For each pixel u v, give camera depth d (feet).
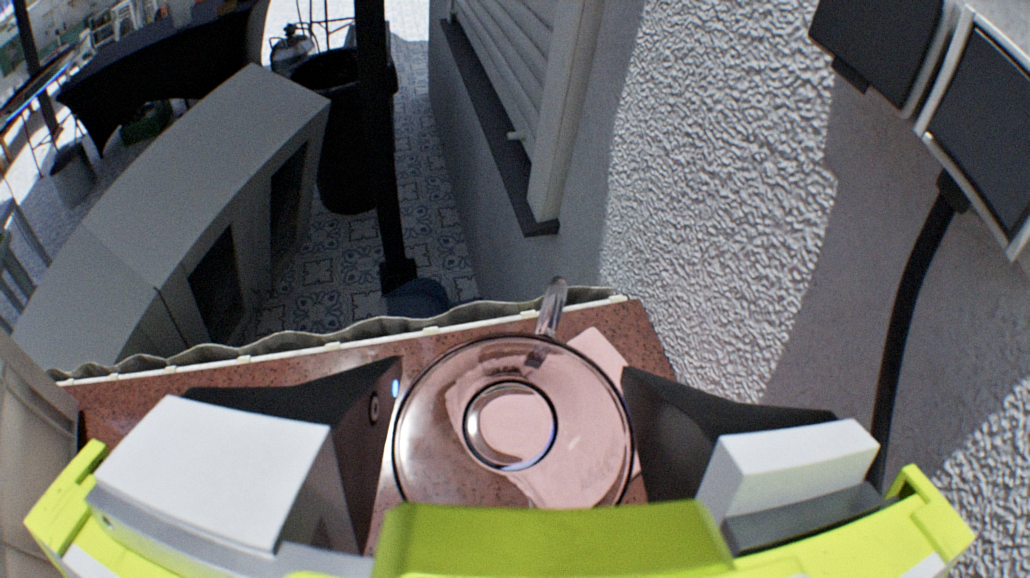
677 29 1.103
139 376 1.246
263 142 3.289
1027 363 0.282
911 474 0.203
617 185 1.698
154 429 0.176
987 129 0.244
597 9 1.468
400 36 10.397
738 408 0.285
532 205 2.435
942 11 0.241
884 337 0.647
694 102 1.132
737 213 1.065
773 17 0.745
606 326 1.571
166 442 0.170
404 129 7.520
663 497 0.293
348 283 5.388
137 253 2.345
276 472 0.175
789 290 0.920
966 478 0.393
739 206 1.052
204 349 1.374
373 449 0.307
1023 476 0.241
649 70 1.306
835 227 0.751
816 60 0.676
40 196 5.890
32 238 3.394
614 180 1.714
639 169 1.515
